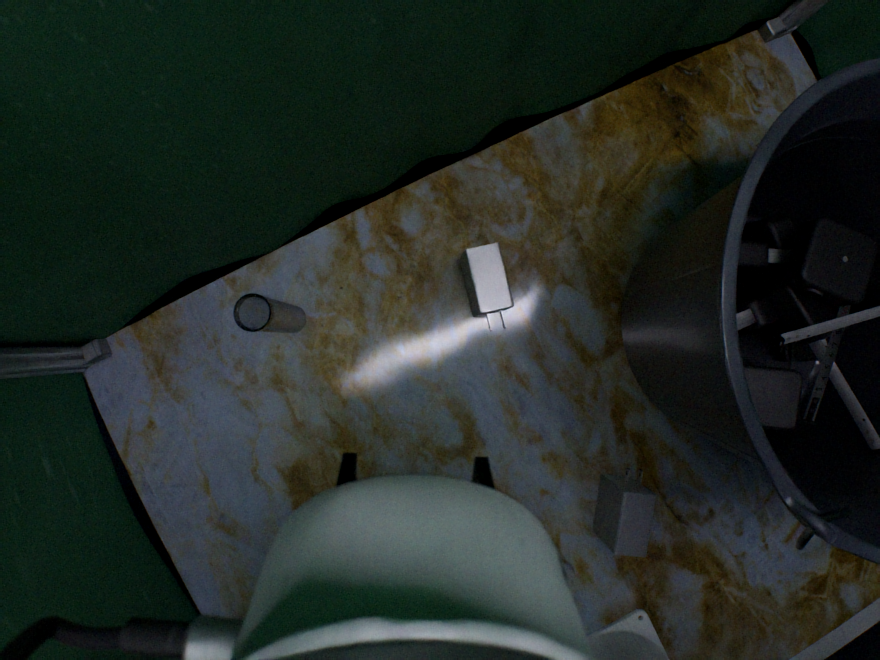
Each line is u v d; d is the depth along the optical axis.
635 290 0.437
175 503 0.452
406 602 0.081
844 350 0.449
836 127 0.298
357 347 0.463
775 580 0.464
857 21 0.425
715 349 0.287
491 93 0.372
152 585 0.416
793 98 0.487
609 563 0.461
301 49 0.225
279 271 0.464
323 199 0.440
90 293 0.365
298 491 0.456
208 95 0.223
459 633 0.065
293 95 0.263
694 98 0.483
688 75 0.484
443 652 0.061
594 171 0.476
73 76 0.164
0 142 0.175
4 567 0.292
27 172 0.202
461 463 0.461
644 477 0.465
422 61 0.297
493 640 0.065
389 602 0.081
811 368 0.471
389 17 0.234
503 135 1.341
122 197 0.259
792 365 0.440
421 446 0.461
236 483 0.454
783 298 0.385
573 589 0.459
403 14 0.240
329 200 0.450
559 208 0.474
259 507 0.454
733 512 0.466
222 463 0.455
